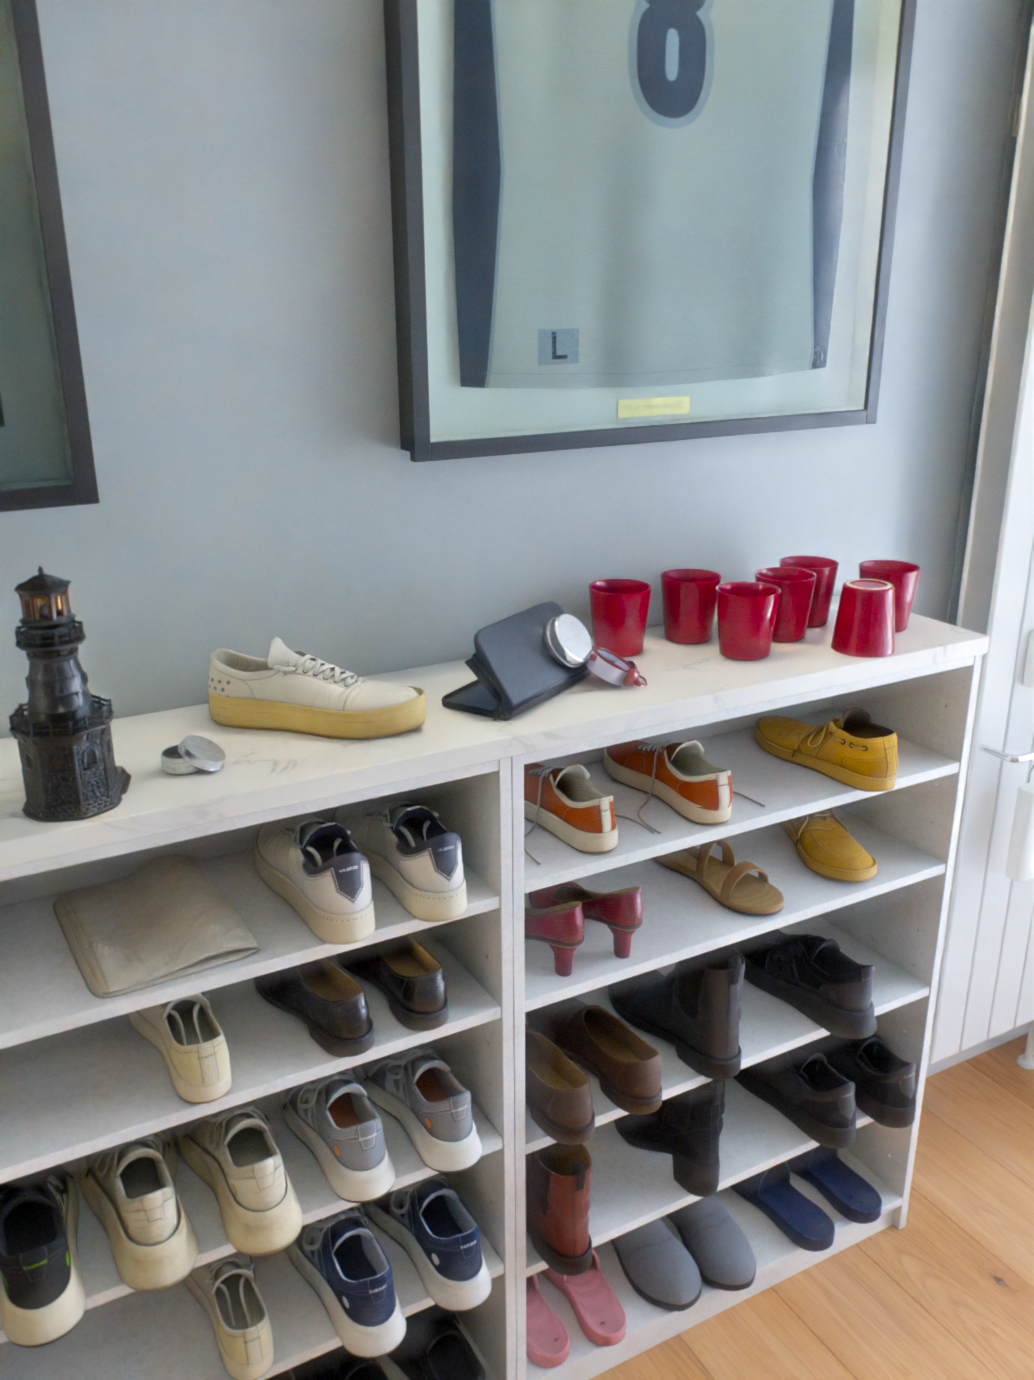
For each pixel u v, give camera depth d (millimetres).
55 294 1163
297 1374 1669
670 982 1693
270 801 1191
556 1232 1568
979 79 1725
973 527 1923
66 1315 1222
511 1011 1441
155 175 1232
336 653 1495
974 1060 2460
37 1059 1343
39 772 1098
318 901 1277
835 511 1840
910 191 1724
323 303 1356
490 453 1448
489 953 1439
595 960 1537
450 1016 1415
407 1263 1574
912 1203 2081
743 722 1861
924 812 1807
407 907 1342
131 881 1401
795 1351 1795
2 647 1297
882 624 1564
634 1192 1727
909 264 1765
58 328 1174
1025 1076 2409
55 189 1136
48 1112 1257
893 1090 1834
